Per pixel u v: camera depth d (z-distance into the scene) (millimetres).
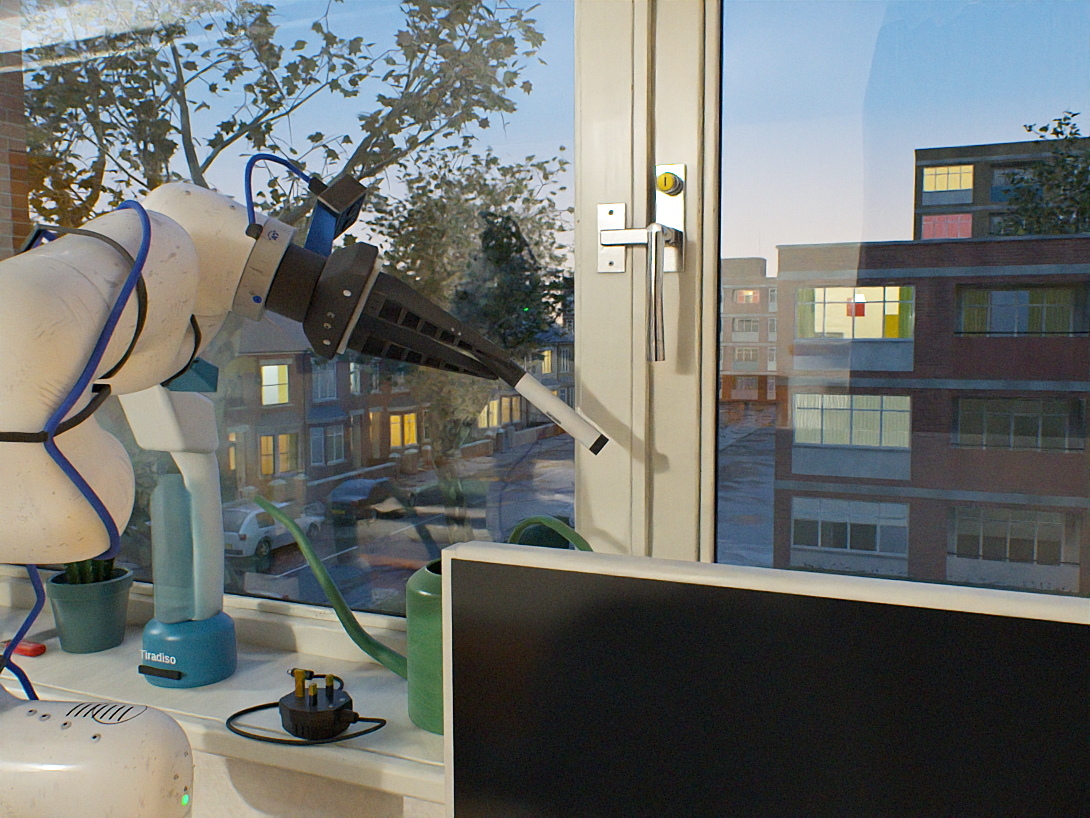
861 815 443
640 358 808
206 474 906
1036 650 408
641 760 484
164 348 606
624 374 815
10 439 462
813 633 445
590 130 811
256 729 787
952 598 422
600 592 486
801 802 453
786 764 455
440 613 762
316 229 730
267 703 831
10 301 457
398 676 905
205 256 660
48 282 479
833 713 444
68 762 561
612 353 818
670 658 474
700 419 817
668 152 800
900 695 432
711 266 801
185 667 873
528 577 501
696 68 786
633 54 793
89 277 507
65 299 480
